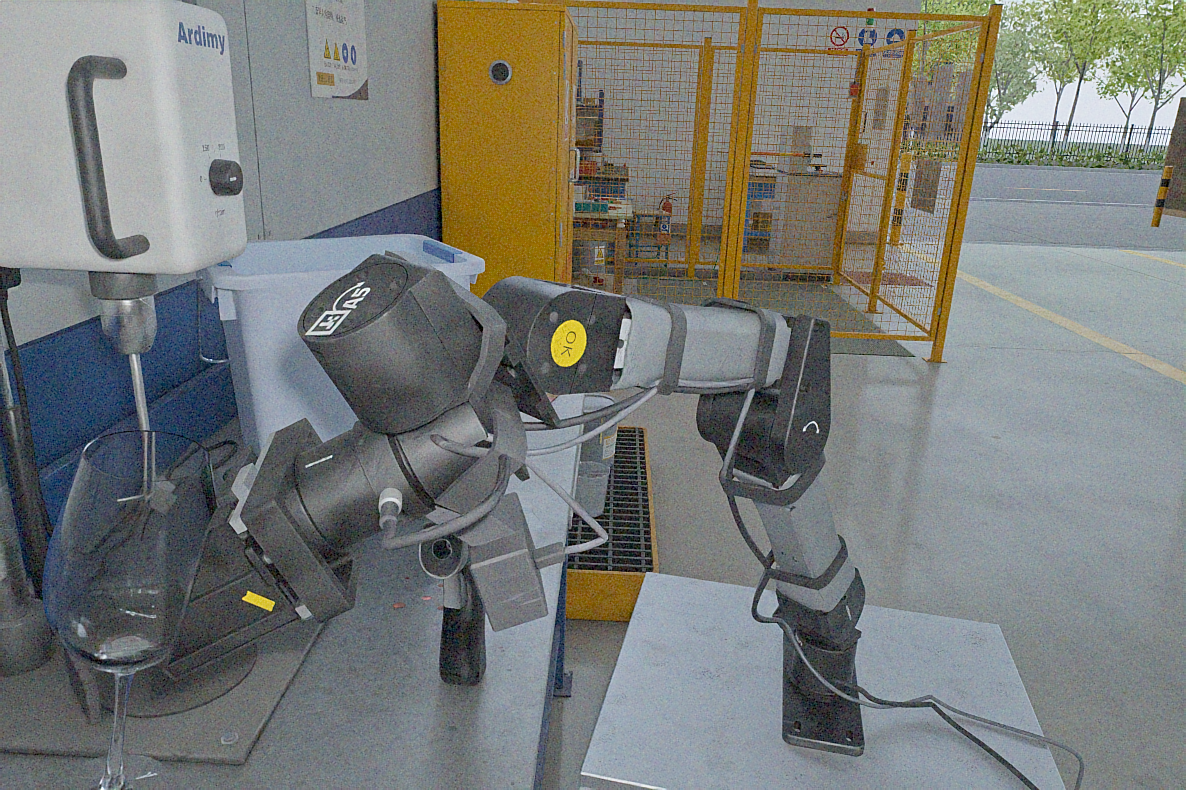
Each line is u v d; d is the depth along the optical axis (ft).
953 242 15.031
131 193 1.949
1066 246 32.866
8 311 3.050
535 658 2.729
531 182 10.095
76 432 3.471
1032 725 2.701
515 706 2.505
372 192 7.503
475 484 1.383
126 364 3.808
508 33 9.580
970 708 2.769
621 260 15.915
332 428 3.378
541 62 9.668
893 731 2.649
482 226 10.277
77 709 2.384
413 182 8.986
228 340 3.599
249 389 3.272
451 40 9.620
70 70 1.723
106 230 1.818
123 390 3.794
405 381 1.242
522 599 1.467
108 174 1.937
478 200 10.179
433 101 9.768
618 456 9.558
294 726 2.389
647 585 3.423
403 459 1.386
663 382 1.656
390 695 2.530
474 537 1.477
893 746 2.585
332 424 3.373
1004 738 2.638
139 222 1.970
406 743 2.341
